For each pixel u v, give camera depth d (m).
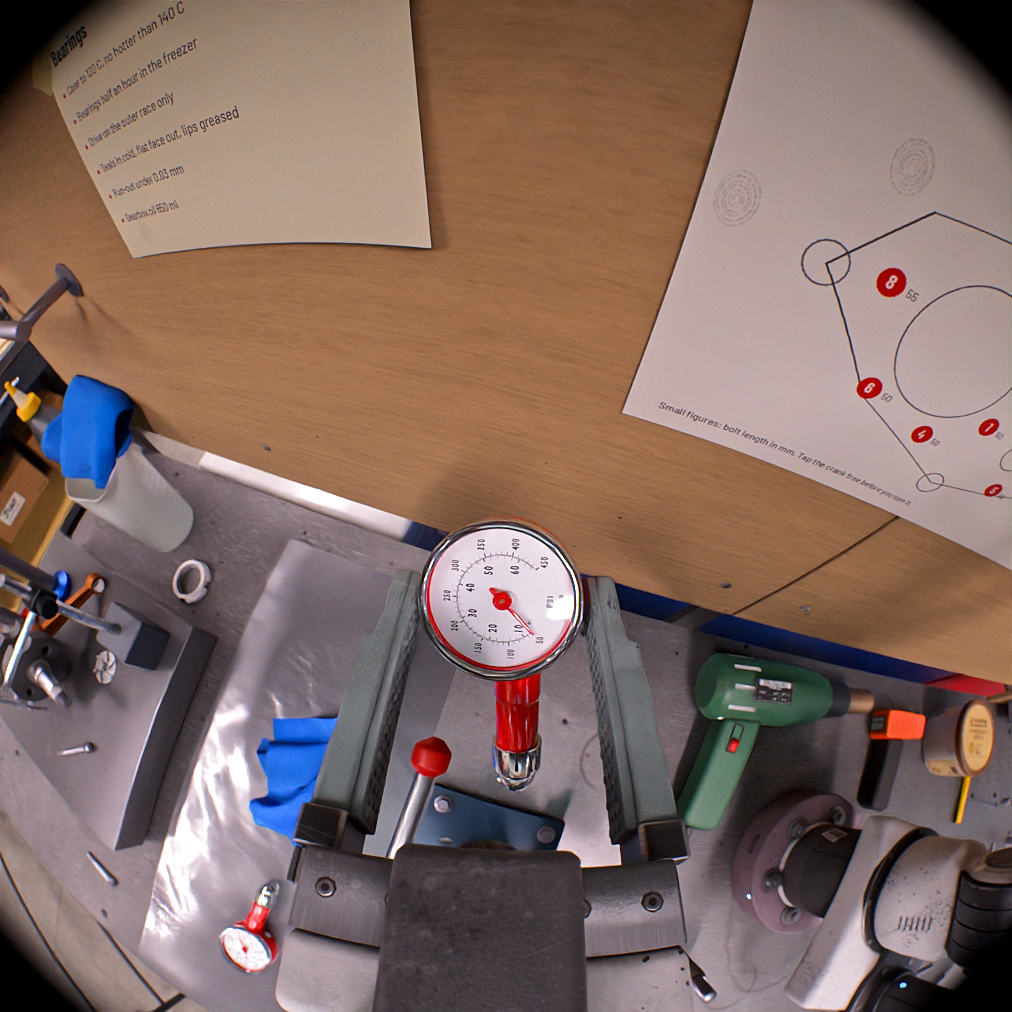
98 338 0.260
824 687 0.358
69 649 0.343
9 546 1.125
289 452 0.337
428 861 0.053
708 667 0.400
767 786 0.366
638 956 0.050
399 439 0.264
